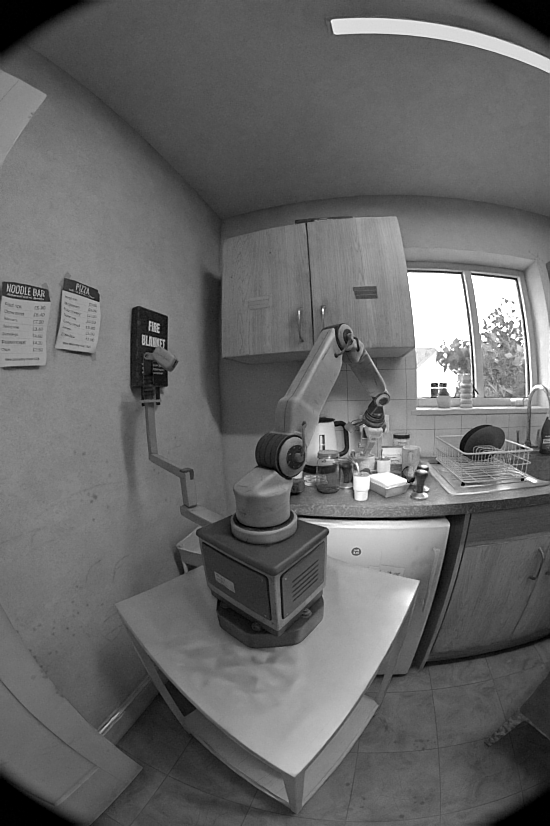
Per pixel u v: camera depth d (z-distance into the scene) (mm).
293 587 390
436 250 1166
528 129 378
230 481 1547
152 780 247
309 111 636
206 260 1316
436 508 692
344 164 962
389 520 773
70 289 565
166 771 305
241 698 269
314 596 452
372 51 301
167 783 252
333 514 774
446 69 286
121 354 806
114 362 777
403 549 732
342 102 573
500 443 926
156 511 958
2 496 384
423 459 1197
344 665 334
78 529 598
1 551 347
